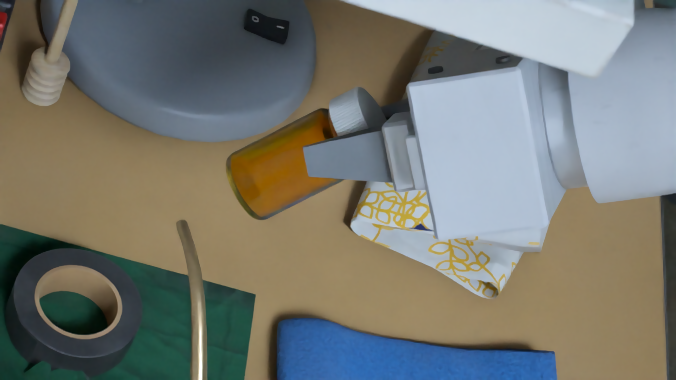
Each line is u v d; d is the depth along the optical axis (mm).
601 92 741
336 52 1102
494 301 1027
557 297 1043
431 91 736
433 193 746
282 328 956
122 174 995
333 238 1016
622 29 377
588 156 747
